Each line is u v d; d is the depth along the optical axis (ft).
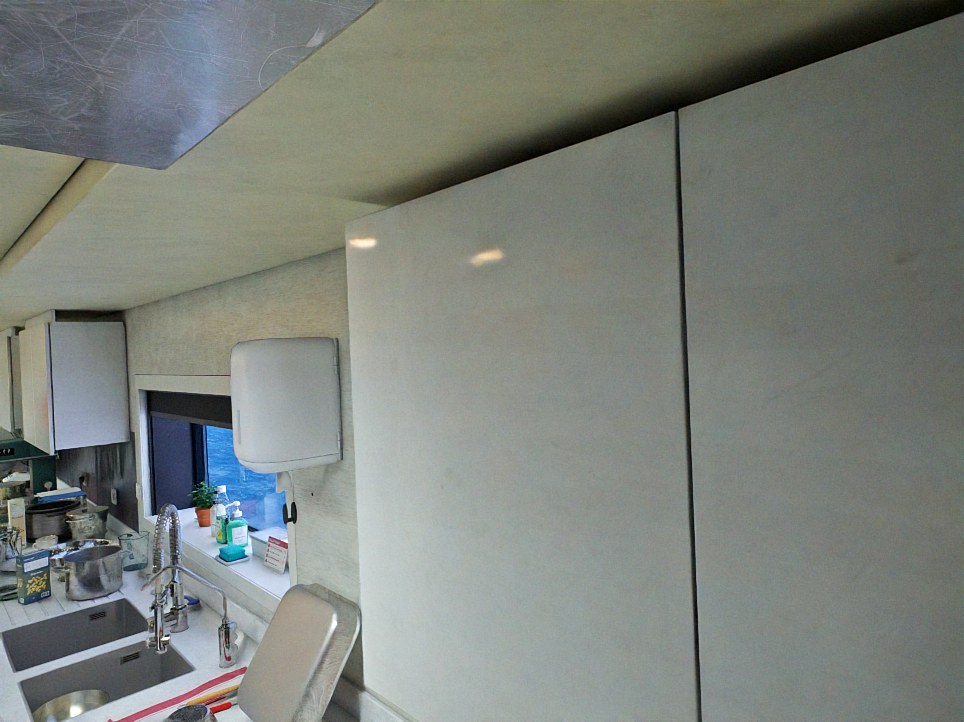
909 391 1.267
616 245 1.773
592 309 1.842
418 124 1.894
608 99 1.761
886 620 1.312
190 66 1.460
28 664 7.211
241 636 6.686
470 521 2.279
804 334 1.411
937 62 1.214
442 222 2.336
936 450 1.237
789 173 1.422
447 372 2.346
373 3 1.229
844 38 1.455
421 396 2.469
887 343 1.292
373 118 1.830
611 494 1.816
